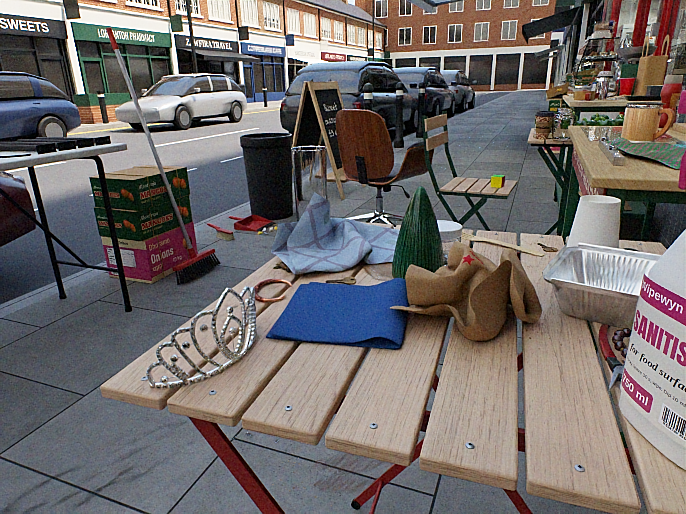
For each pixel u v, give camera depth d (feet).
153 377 1.502
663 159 3.317
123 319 7.074
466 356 1.571
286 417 1.305
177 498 3.968
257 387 1.446
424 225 2.044
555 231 10.624
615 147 3.609
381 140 9.103
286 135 12.202
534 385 1.413
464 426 1.254
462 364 1.527
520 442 1.305
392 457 1.186
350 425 1.268
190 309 7.338
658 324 1.111
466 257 1.710
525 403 1.347
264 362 1.567
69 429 4.808
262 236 10.796
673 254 1.082
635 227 10.762
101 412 5.048
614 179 2.971
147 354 1.633
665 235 8.944
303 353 1.614
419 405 1.339
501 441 1.198
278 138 11.358
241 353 1.595
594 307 1.729
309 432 1.251
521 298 1.530
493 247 2.585
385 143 9.100
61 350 6.273
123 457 4.424
